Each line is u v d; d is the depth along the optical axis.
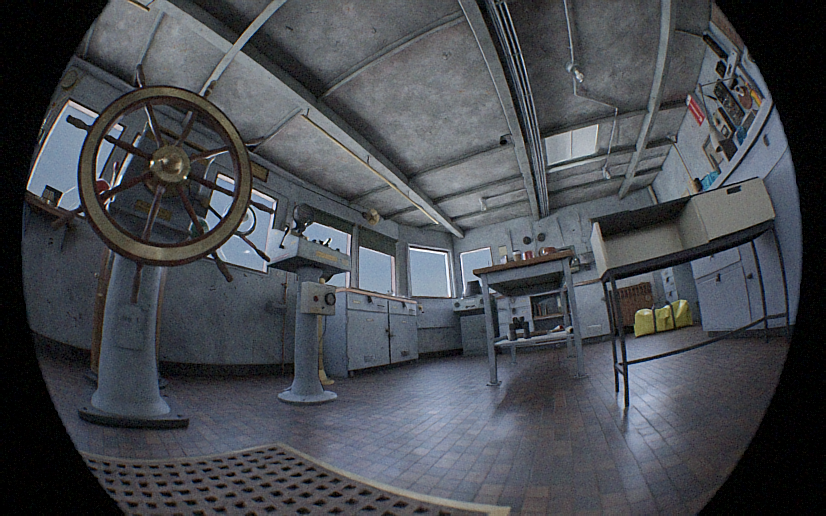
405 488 0.477
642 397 0.721
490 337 1.739
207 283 1.882
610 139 2.470
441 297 4.493
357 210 3.852
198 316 1.741
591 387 1.090
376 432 0.884
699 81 1.284
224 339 1.901
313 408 1.190
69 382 0.393
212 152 0.904
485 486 0.454
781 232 0.359
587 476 0.381
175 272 1.634
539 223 4.358
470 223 4.773
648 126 2.016
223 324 1.931
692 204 0.710
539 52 1.587
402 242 4.546
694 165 1.959
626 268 0.847
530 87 1.838
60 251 0.727
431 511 0.367
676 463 0.256
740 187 0.537
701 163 1.799
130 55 0.957
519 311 3.712
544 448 0.590
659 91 1.545
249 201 1.050
